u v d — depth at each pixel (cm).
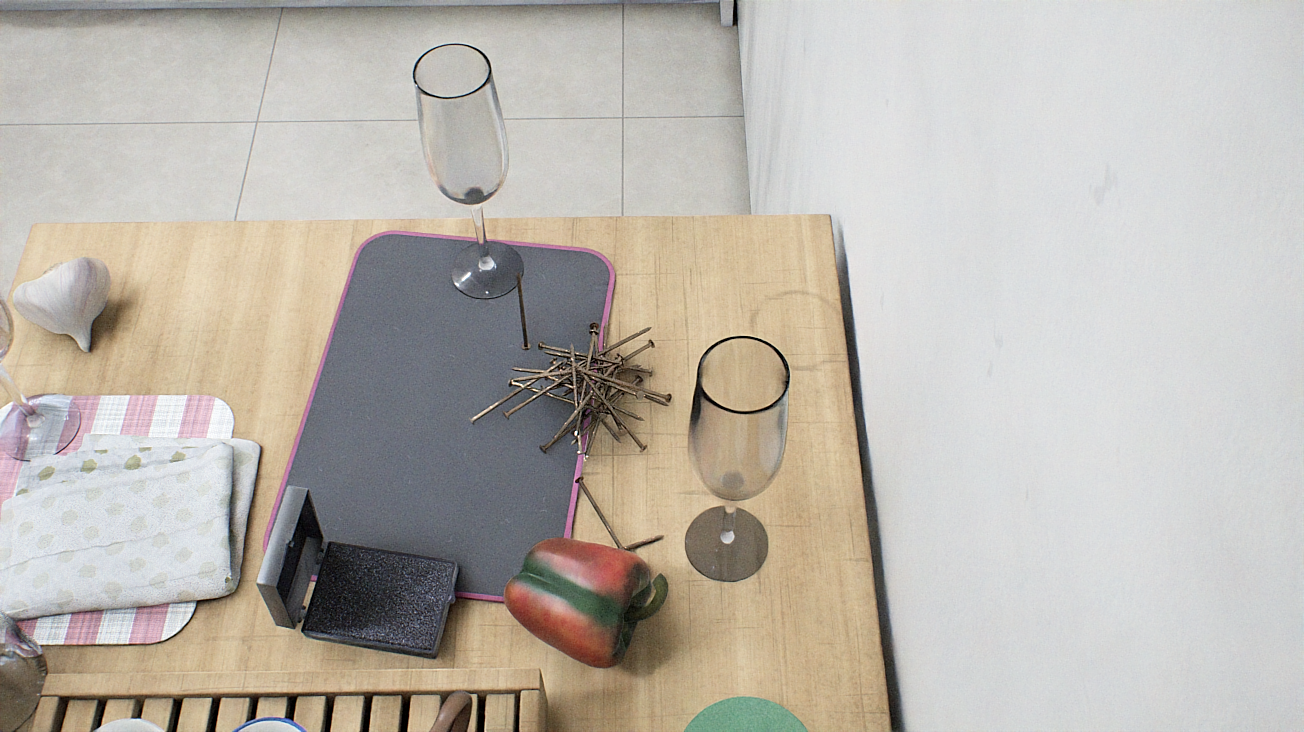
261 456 94.1
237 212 201.6
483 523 90.6
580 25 225.5
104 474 91.6
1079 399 48.9
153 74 219.1
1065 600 50.9
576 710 83.4
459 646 85.8
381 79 218.2
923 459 77.0
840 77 107.9
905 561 82.8
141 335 100.3
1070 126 49.6
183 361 98.9
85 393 97.3
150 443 93.6
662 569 88.9
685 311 101.4
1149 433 42.1
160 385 97.7
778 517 91.2
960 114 66.9
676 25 225.4
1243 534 35.5
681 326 100.6
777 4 158.2
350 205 202.3
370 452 93.9
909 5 79.4
